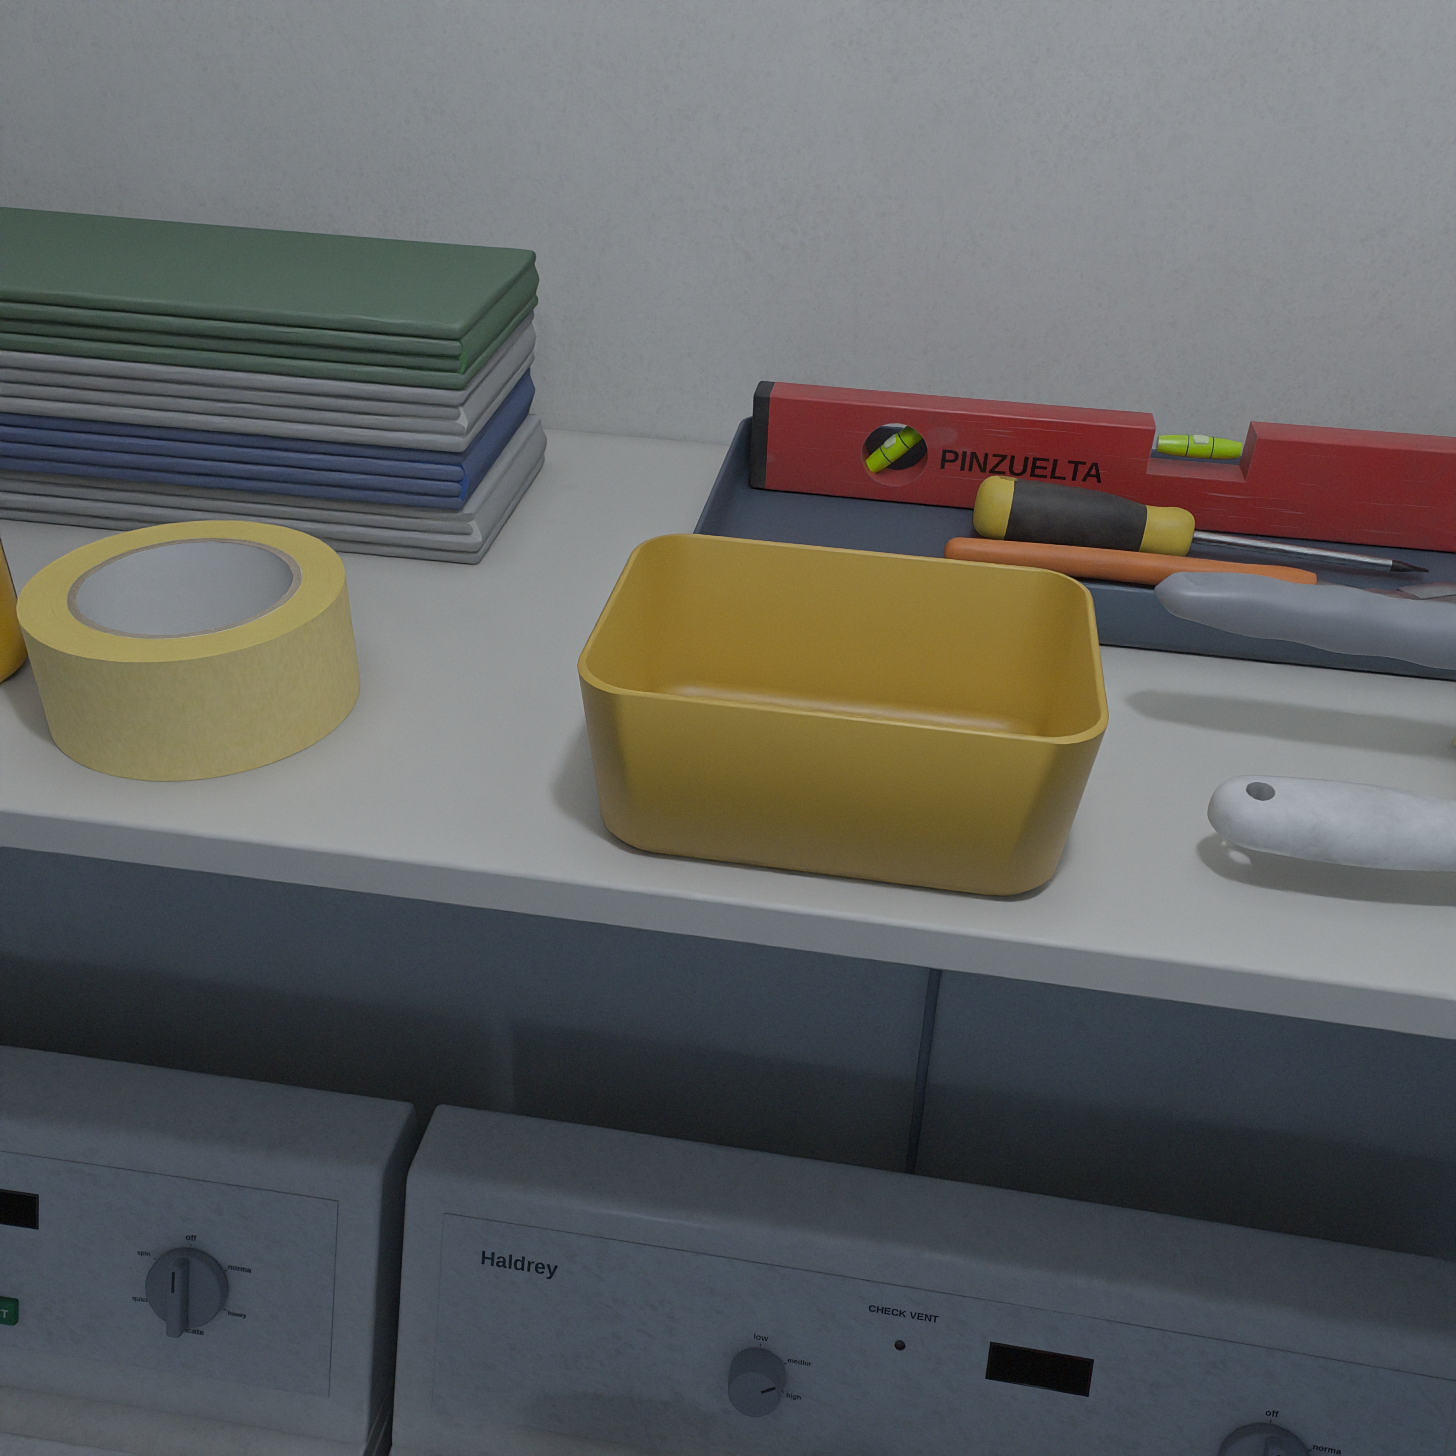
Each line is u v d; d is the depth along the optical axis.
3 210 0.712
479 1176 0.906
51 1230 0.944
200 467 0.638
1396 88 0.651
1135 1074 1.009
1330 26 0.642
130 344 0.615
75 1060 0.978
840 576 0.526
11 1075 0.965
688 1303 0.895
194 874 1.049
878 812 0.443
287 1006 1.113
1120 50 0.660
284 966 1.088
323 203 0.758
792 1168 0.919
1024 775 0.425
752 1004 1.032
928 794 0.436
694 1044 1.064
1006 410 0.695
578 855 0.473
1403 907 0.466
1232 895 0.468
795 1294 0.884
